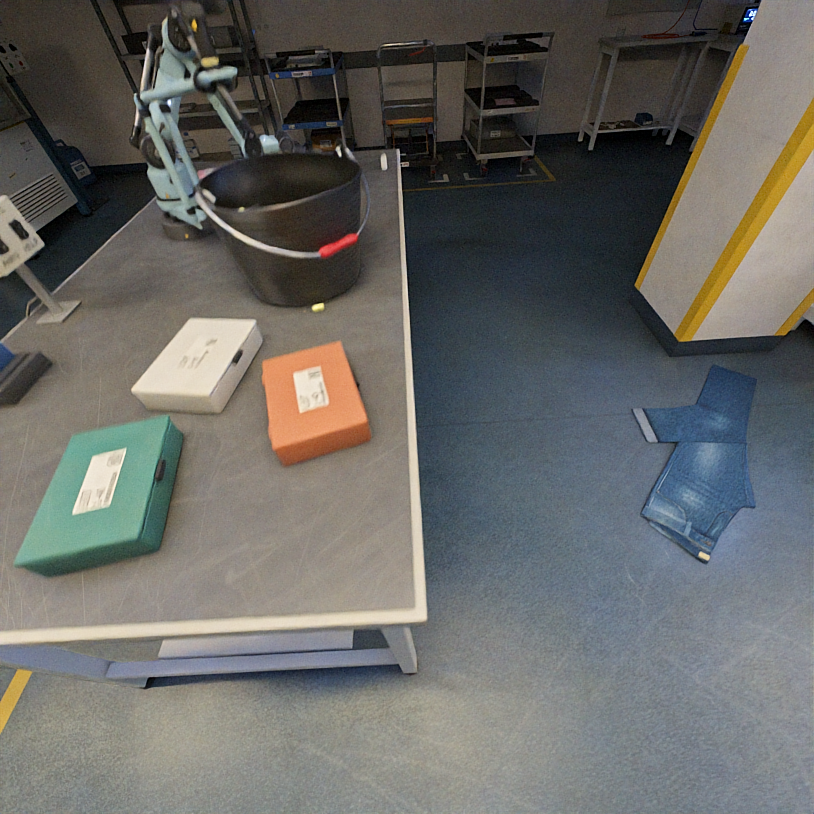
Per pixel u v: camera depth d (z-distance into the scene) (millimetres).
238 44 3425
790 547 1270
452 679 1079
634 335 2027
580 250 2656
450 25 3527
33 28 3439
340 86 3825
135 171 4313
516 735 993
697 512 1355
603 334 2045
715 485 1421
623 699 1031
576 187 3409
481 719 1018
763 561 1245
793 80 1231
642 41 3338
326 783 952
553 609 1184
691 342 1834
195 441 611
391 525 501
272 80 3065
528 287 2382
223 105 984
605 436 1605
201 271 983
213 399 625
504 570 1268
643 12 3499
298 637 982
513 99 3445
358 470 560
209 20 3444
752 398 1694
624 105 4030
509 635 1143
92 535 459
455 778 946
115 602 454
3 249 734
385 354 729
